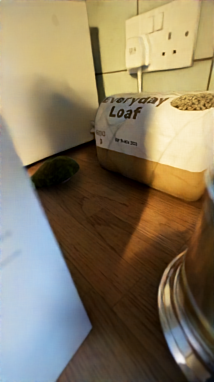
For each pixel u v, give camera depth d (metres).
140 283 0.157
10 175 0.053
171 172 0.215
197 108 0.181
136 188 0.281
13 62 0.300
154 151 0.221
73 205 0.263
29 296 0.073
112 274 0.167
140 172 0.253
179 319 0.111
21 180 0.056
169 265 0.152
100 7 0.380
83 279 0.166
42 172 0.294
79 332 0.117
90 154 0.421
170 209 0.232
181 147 0.193
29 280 0.071
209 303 0.082
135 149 0.242
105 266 0.174
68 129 0.411
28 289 0.072
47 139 0.387
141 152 0.237
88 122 0.439
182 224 0.208
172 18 0.287
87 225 0.225
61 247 0.200
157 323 0.131
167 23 0.295
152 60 0.340
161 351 0.118
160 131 0.207
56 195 0.291
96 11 0.391
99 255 0.186
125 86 0.422
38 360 0.090
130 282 0.158
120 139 0.255
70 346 0.113
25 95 0.329
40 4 0.296
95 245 0.197
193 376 0.097
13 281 0.065
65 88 0.372
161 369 0.111
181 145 0.193
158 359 0.115
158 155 0.219
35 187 0.308
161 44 0.316
